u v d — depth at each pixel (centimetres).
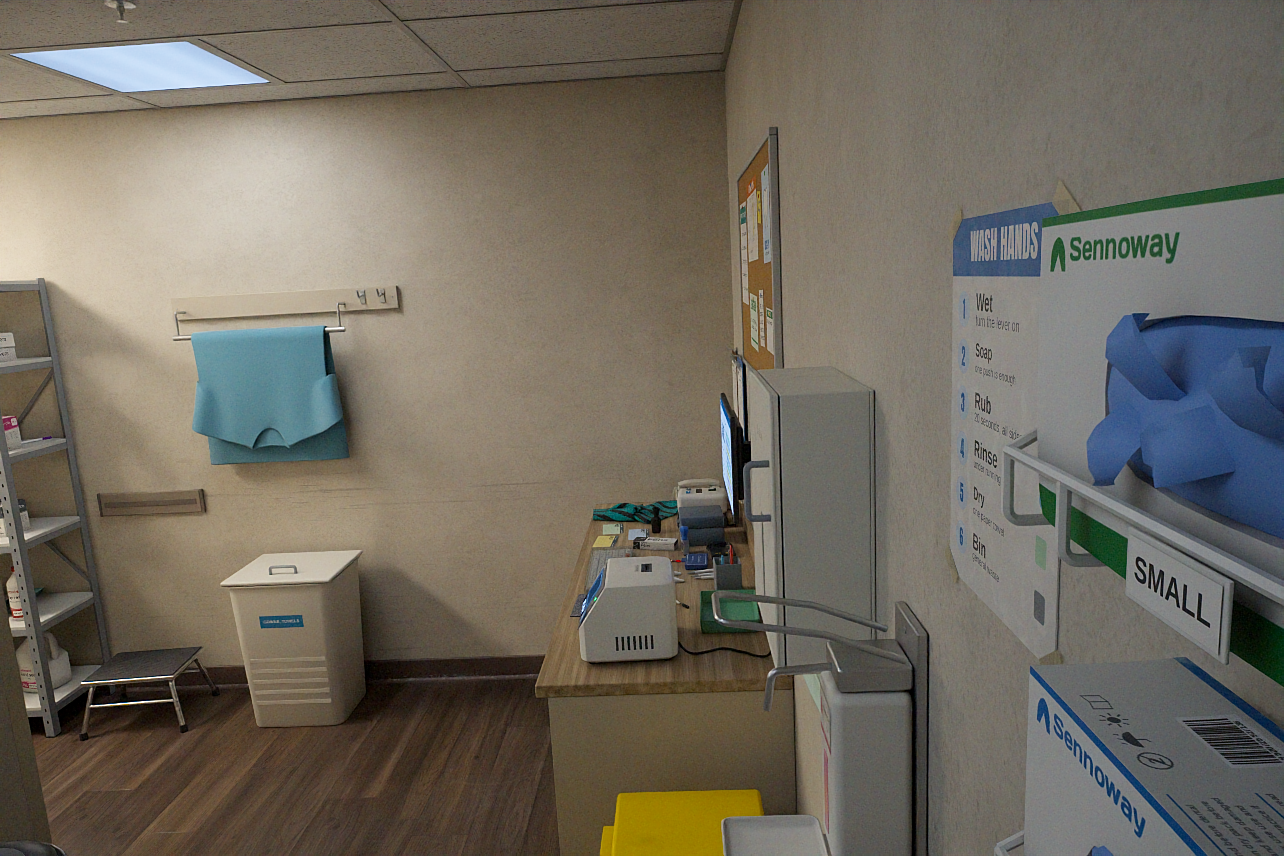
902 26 83.4
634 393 349.7
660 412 350.6
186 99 324.7
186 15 229.9
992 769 68.0
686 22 261.8
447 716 342.5
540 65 302.6
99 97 312.6
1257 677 35.6
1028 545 58.3
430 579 367.5
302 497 363.2
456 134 334.3
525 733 326.3
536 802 282.5
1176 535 23.5
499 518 361.4
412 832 270.5
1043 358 33.7
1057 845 34.6
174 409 358.6
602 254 340.3
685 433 351.8
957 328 70.8
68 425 359.2
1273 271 20.6
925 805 87.2
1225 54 35.8
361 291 344.6
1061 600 54.0
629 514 327.8
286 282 347.2
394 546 365.5
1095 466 26.8
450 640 372.1
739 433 244.6
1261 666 21.7
